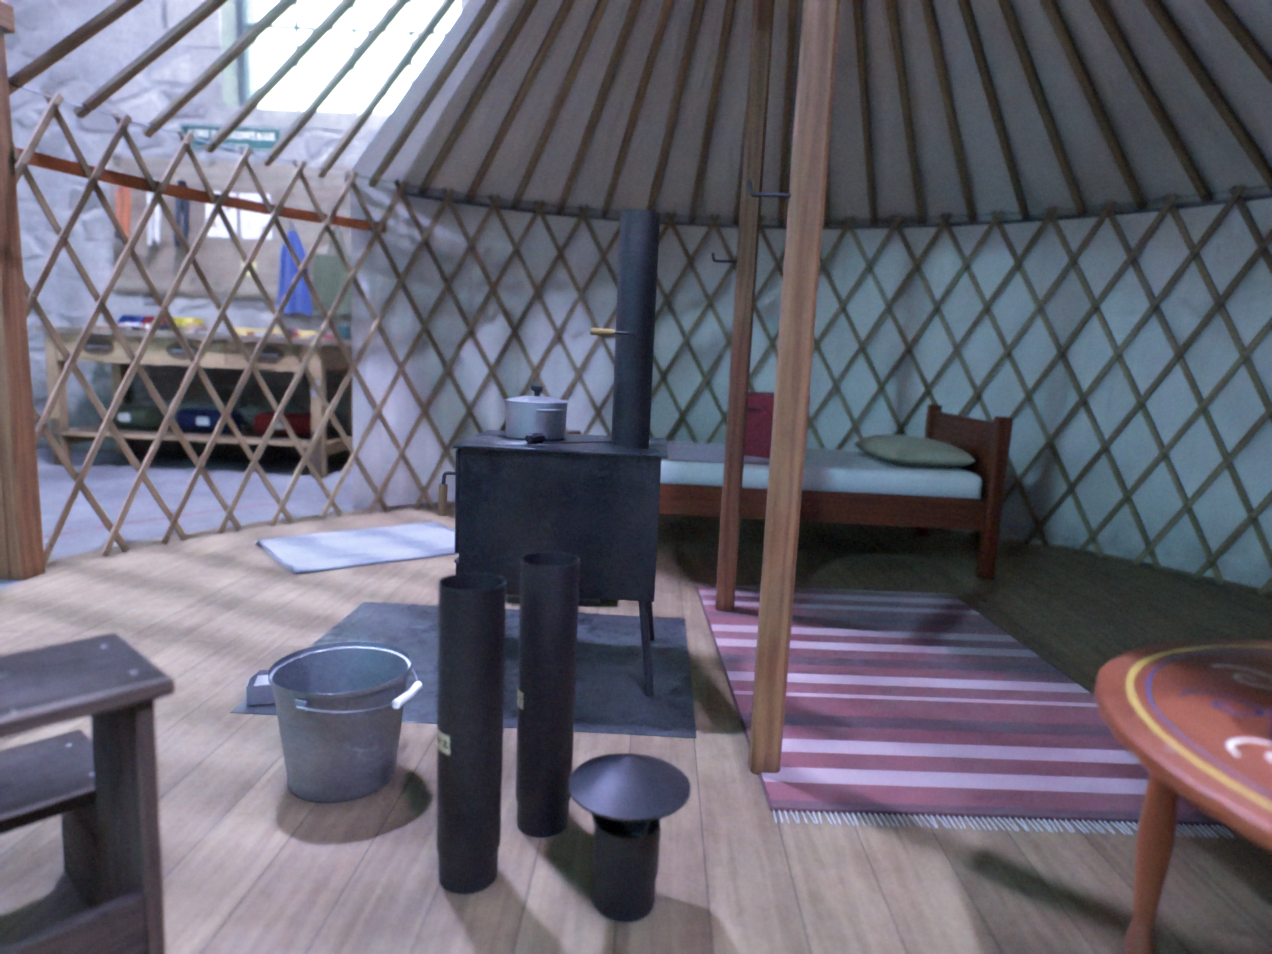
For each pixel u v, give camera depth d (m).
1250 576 3.327
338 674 1.681
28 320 5.658
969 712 2.014
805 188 1.492
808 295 1.521
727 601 2.724
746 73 3.458
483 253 4.222
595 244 4.413
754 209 2.525
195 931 1.167
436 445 4.255
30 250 5.583
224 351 4.980
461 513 1.993
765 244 4.467
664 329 4.559
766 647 1.631
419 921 1.205
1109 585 3.328
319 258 5.458
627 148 3.885
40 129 2.712
